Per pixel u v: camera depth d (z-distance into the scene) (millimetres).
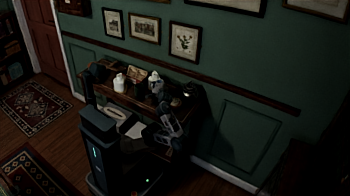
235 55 1179
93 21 1973
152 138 1391
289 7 822
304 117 982
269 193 946
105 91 1771
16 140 2447
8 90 3320
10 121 2730
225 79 1302
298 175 818
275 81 1051
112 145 1107
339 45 711
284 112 1074
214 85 1376
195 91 1387
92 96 1285
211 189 1625
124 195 1497
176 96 1510
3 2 3080
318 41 787
